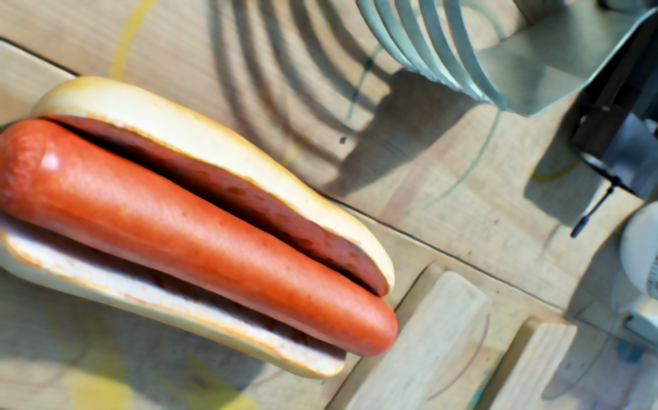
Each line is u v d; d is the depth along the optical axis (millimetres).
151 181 139
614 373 488
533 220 311
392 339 202
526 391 373
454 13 156
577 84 203
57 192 119
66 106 124
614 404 524
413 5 207
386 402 283
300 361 191
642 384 550
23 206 118
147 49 160
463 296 283
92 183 125
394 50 200
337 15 190
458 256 284
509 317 339
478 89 189
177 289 165
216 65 174
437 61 187
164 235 140
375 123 219
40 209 120
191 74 170
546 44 224
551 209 317
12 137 119
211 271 155
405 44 189
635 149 285
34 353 177
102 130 129
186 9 162
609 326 437
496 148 267
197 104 175
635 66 277
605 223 362
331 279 186
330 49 194
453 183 259
